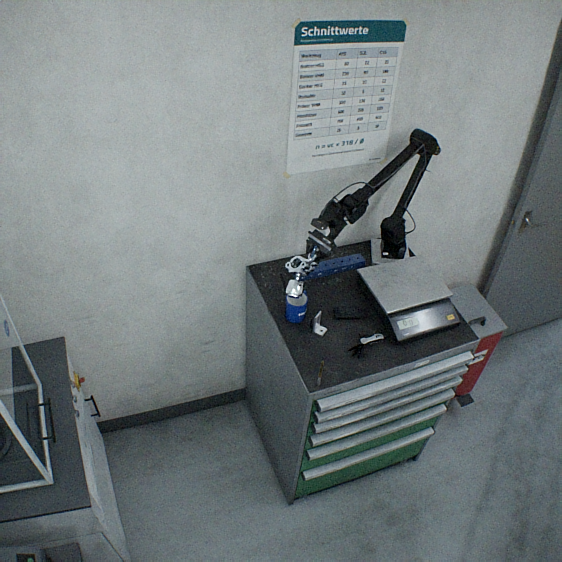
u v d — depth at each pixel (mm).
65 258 1858
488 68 1912
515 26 1806
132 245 1929
